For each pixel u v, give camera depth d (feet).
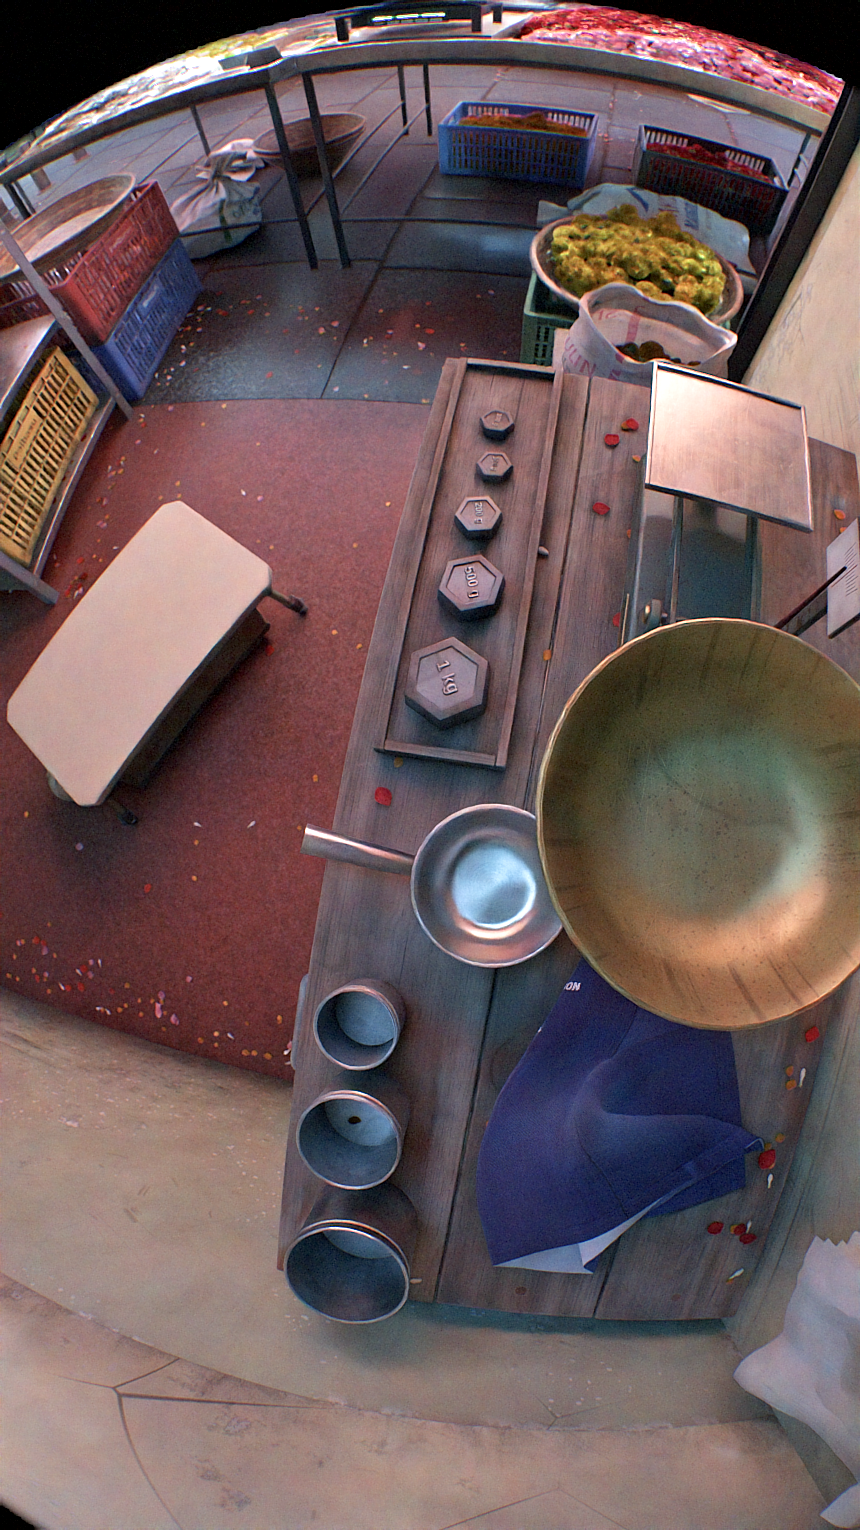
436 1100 2.020
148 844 4.703
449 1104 2.019
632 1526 0.958
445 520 2.122
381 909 2.063
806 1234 1.831
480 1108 2.019
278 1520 0.859
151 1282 1.829
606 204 4.444
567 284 3.818
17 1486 0.496
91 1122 2.964
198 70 1.972
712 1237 1.979
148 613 4.000
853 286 2.068
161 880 4.684
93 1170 2.487
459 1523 0.979
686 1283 1.964
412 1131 2.012
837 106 1.128
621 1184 1.919
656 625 1.725
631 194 4.343
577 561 2.146
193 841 4.705
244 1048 4.598
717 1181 1.981
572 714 1.333
